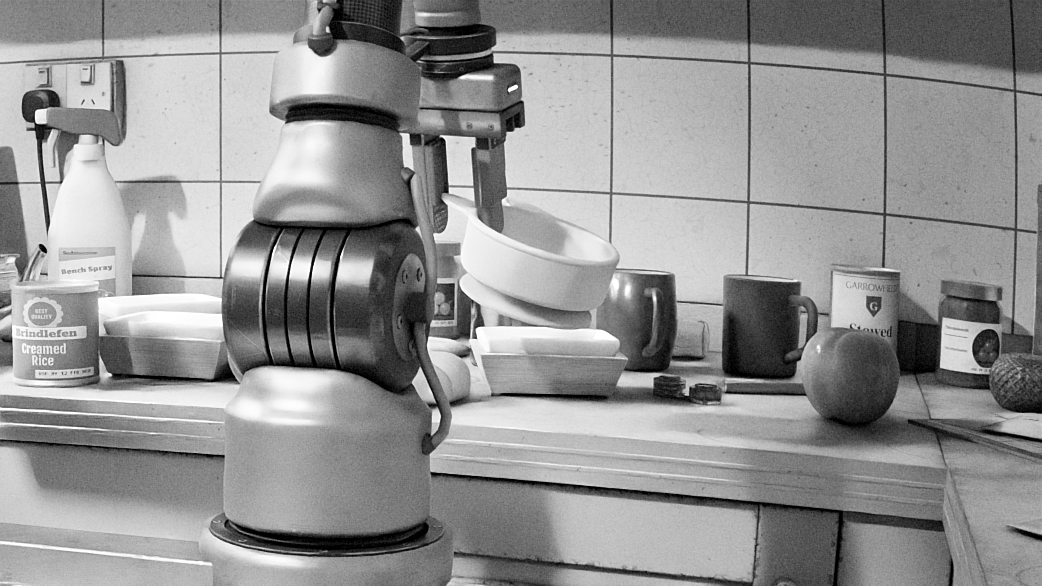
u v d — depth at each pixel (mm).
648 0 1554
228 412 787
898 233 1513
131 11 1783
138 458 1255
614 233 1637
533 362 1256
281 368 767
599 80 1599
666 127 1584
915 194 1495
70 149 1858
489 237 1123
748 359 1430
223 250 1816
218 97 1770
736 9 1519
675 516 1100
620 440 1094
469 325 1712
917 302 1523
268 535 780
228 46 1750
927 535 1030
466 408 1211
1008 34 1403
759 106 1538
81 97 1803
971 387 1434
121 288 1731
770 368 1424
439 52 1092
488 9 1625
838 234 1540
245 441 773
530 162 1652
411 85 756
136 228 1851
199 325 1325
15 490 1306
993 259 1477
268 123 1756
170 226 1834
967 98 1443
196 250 1829
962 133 1455
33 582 835
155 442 1236
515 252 1111
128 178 1839
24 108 1806
